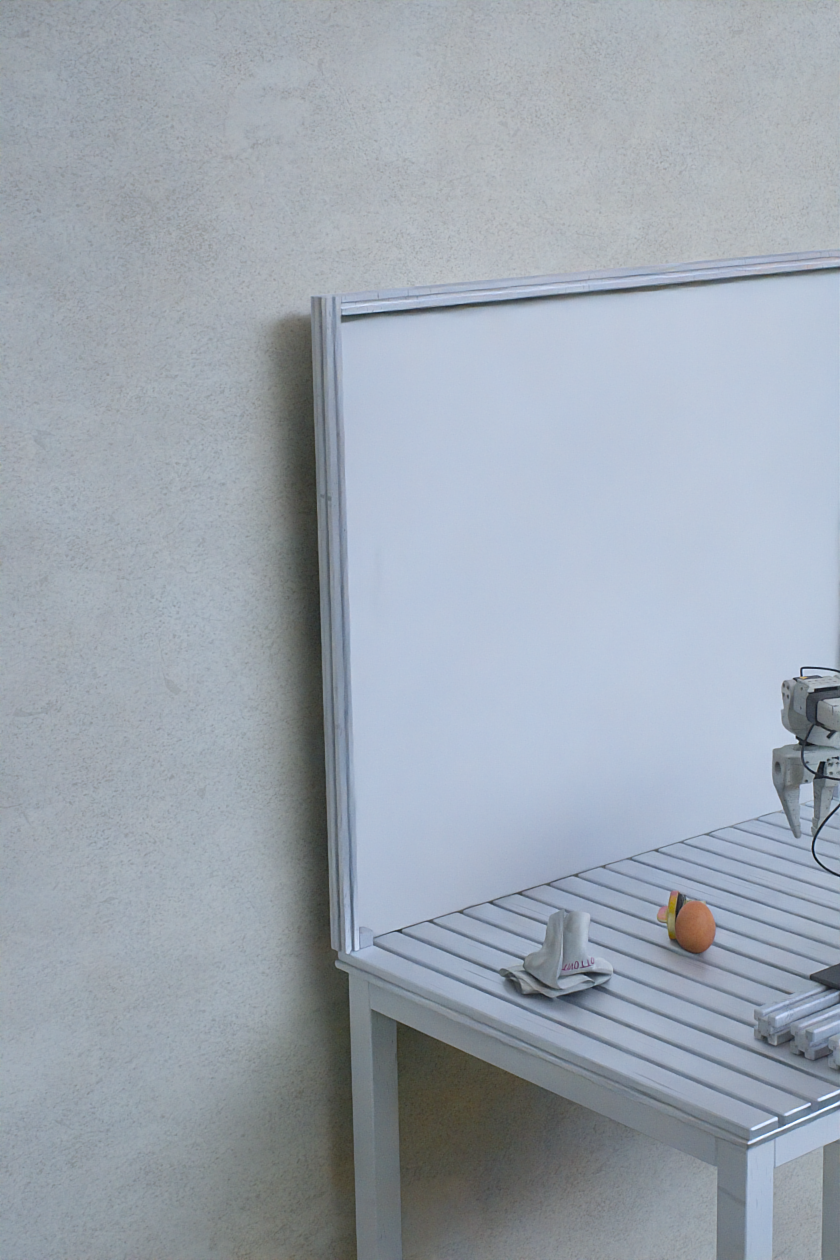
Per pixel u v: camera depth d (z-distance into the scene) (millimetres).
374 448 2406
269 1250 2552
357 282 2417
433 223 2475
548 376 2548
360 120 2386
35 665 2224
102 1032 2349
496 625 2559
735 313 2725
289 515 2406
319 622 2456
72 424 2209
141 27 2190
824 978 2279
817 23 2843
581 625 2645
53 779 2259
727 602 2799
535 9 2525
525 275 2578
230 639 2379
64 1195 2349
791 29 2813
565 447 2582
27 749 2233
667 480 2697
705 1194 3066
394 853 2517
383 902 2519
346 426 2378
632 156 2663
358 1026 2490
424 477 2457
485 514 2522
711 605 2781
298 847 2487
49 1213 2340
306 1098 2553
